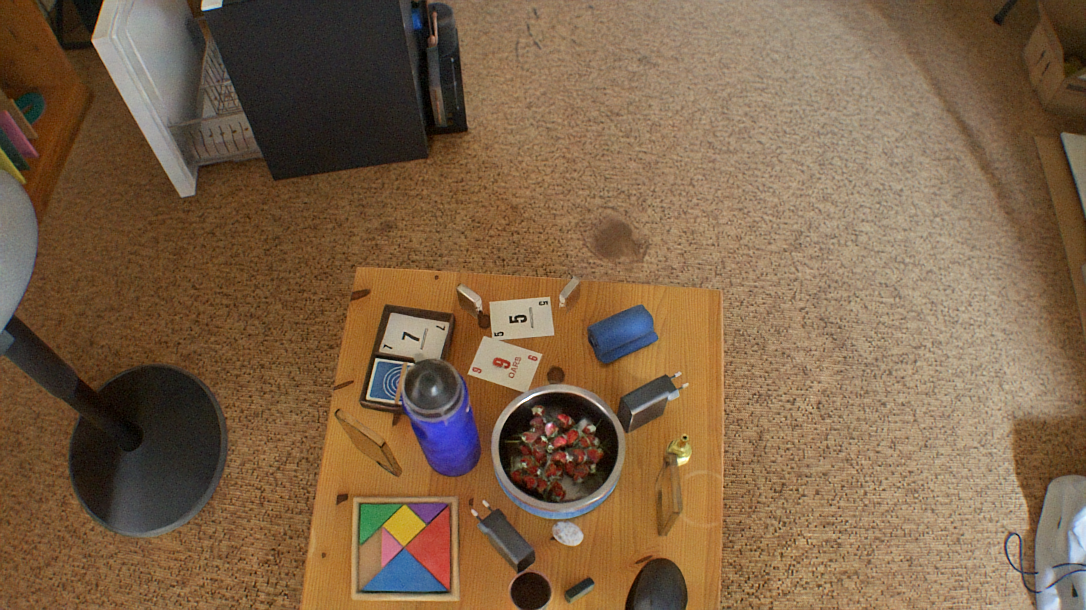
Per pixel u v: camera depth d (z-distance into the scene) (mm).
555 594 1081
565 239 1833
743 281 1792
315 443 1635
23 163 1801
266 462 1616
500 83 2025
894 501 1585
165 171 1923
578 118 1977
